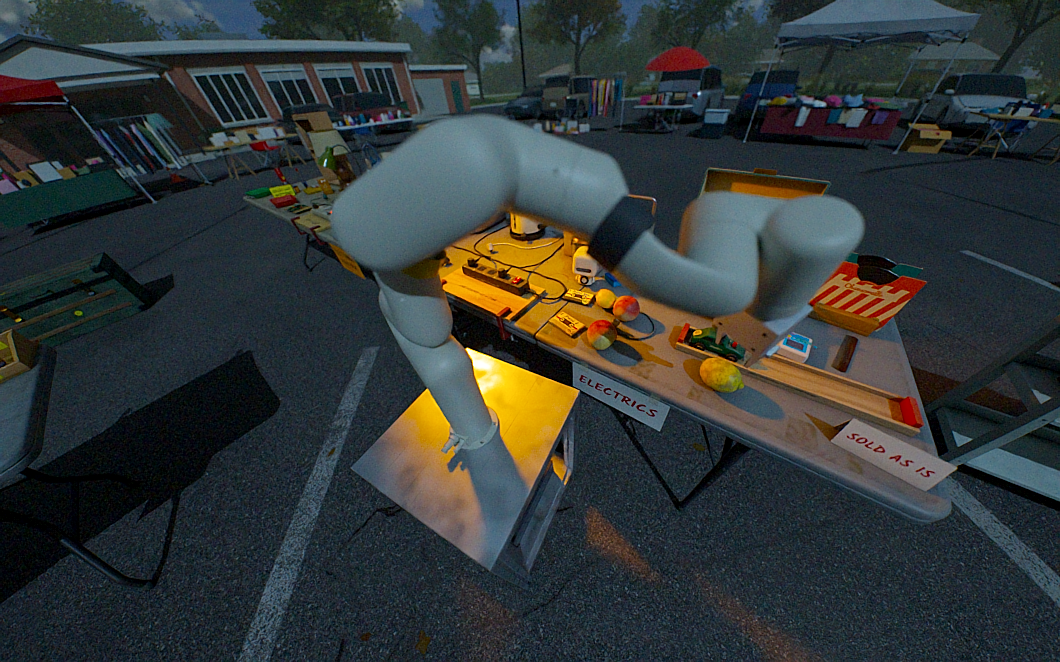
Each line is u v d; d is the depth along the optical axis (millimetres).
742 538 996
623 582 925
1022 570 839
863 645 766
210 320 2209
